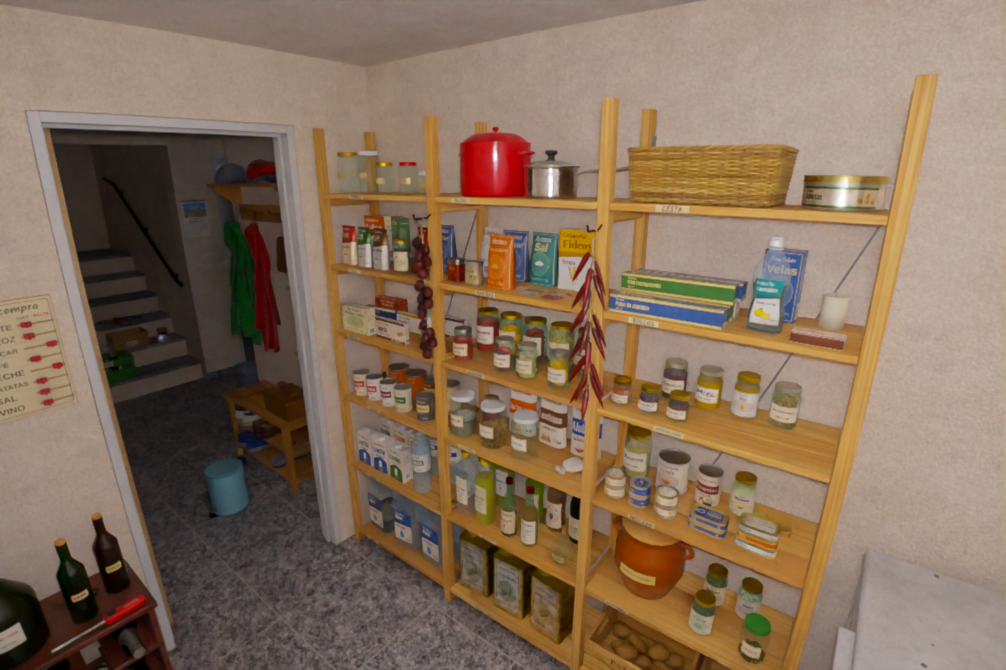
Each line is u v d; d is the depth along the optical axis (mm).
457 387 2175
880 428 1328
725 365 1549
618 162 1604
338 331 2254
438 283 1790
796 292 1271
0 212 1345
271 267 3108
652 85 1482
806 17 1214
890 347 1273
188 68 1654
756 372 1497
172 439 3594
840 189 1057
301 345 2268
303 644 2005
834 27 1184
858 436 1092
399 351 2018
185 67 1646
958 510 1257
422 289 1772
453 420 1957
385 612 2167
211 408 4089
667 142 1496
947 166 1119
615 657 1716
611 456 1839
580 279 1651
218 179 2859
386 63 2113
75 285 1518
